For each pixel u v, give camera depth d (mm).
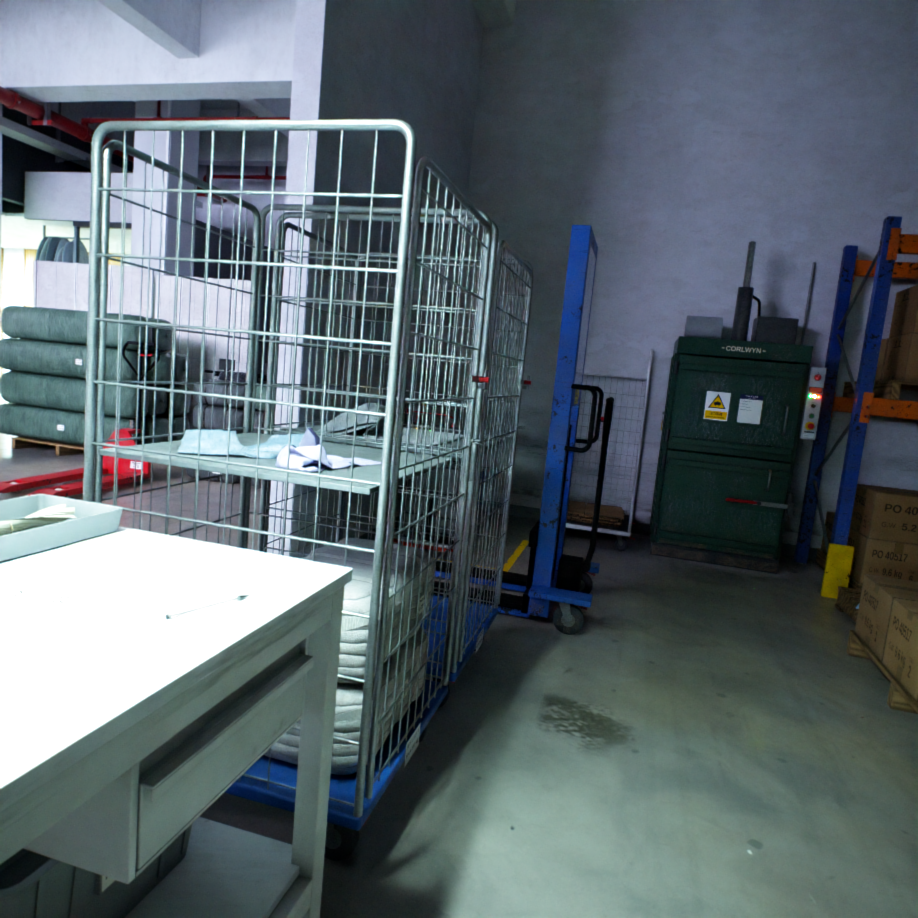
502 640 3067
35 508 1414
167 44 6399
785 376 4542
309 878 1298
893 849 1855
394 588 1534
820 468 4900
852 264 4819
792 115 4998
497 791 1948
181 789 845
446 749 2140
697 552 4842
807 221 5038
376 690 1492
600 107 5353
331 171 3346
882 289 4054
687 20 5127
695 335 5060
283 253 2329
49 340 6662
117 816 765
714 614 3714
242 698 980
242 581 1140
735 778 2130
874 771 2248
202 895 1211
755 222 5133
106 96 7283
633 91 5277
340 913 1465
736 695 2726
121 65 6881
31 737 648
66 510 1361
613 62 5296
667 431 4799
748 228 5149
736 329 4868
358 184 3657
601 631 3296
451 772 2019
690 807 1958
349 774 1638
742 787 2084
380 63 3739
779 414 4597
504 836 1760
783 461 4650
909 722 2631
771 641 3378
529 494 5805
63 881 976
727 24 5057
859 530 4332
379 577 1435
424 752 2111
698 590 4141
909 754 2383
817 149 4976
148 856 797
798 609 3948
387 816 1795
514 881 1606
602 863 1695
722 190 5173
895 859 1815
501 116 5567
